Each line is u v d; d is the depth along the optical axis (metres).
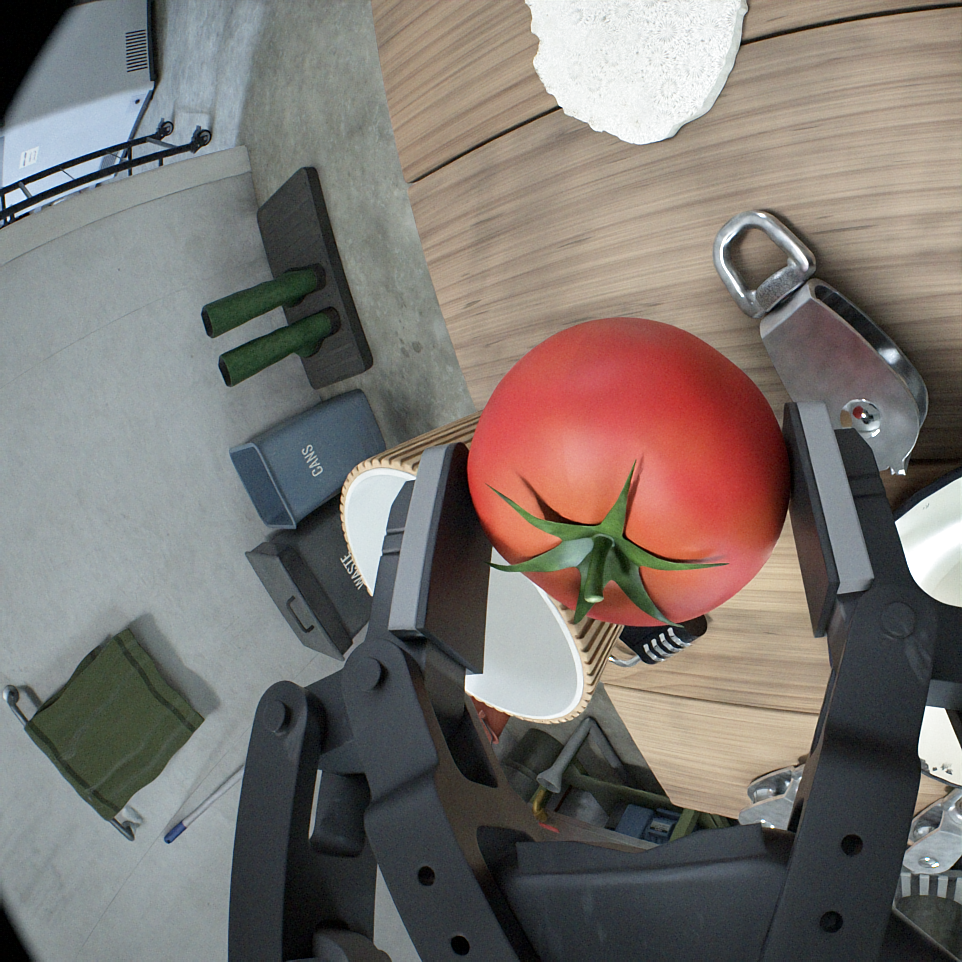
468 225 0.202
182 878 0.791
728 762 0.364
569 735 2.075
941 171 0.152
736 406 0.085
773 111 0.154
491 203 0.194
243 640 1.178
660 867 0.058
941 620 0.082
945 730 0.276
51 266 0.502
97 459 0.735
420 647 0.073
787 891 0.053
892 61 0.137
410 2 0.146
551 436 0.075
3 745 0.363
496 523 0.085
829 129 0.154
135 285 0.776
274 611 1.294
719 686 0.318
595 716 1.911
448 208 0.199
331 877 0.057
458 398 1.276
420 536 0.079
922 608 0.077
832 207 0.168
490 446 0.080
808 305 0.163
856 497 0.093
